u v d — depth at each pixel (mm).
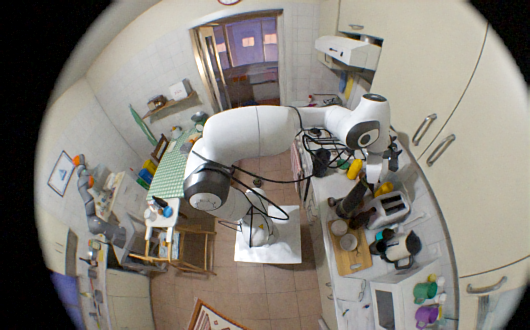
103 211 793
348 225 821
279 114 249
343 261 713
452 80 151
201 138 308
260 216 541
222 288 1317
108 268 549
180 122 1525
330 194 949
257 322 1125
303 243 1628
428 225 585
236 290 1320
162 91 1058
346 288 643
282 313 1197
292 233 875
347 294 624
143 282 1012
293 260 789
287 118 256
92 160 675
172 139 1563
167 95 1132
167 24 416
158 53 647
